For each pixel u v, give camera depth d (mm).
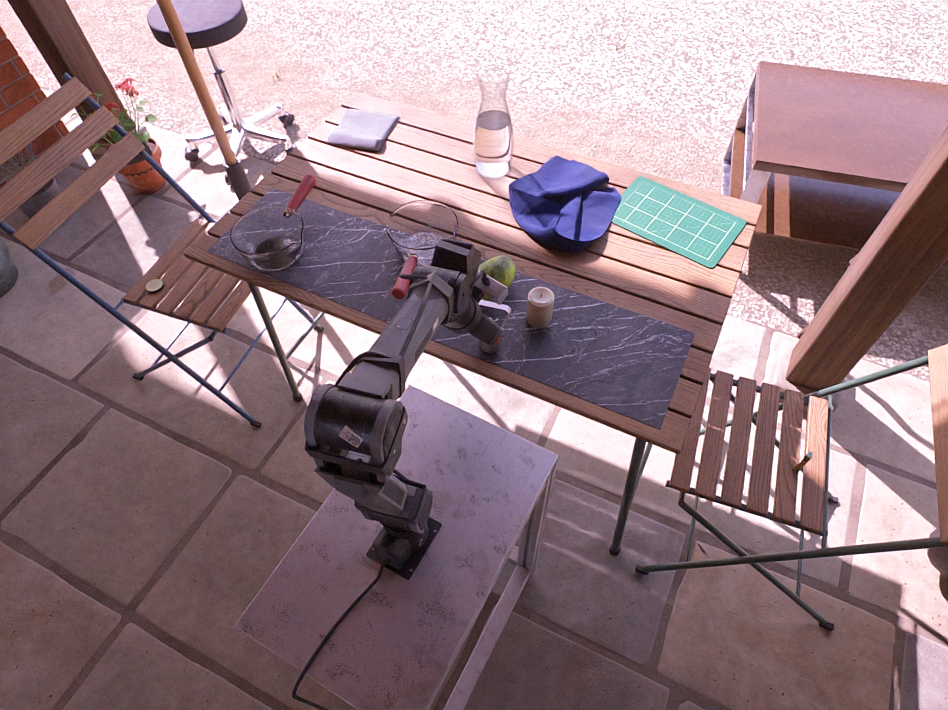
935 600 1566
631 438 1846
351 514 984
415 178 1447
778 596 1577
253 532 1695
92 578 1630
